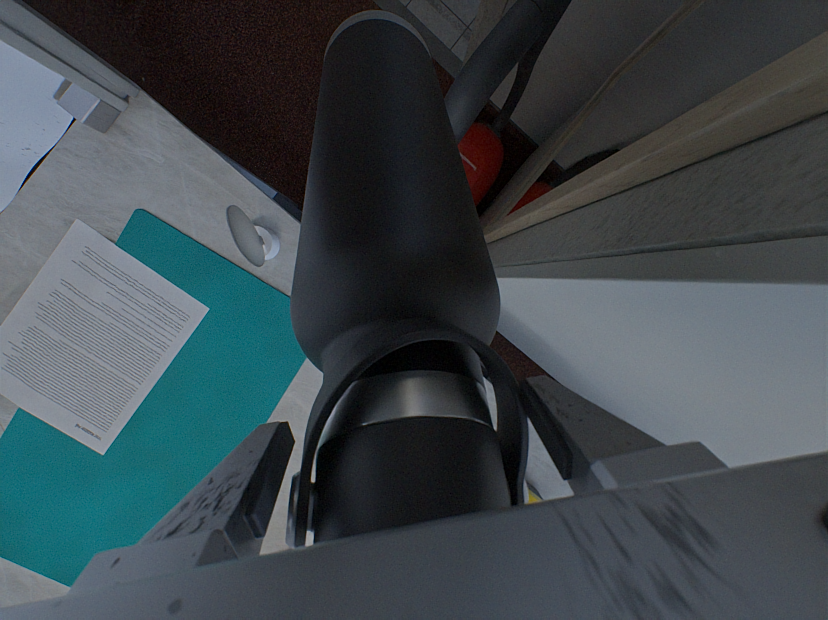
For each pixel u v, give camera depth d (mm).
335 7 1191
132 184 503
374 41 179
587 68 834
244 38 1184
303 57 1201
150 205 507
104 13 1150
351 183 113
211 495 70
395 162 117
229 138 1214
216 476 75
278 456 83
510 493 95
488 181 1104
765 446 244
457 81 354
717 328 151
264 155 1227
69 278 510
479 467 79
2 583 554
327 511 76
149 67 1175
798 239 108
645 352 251
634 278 168
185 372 533
